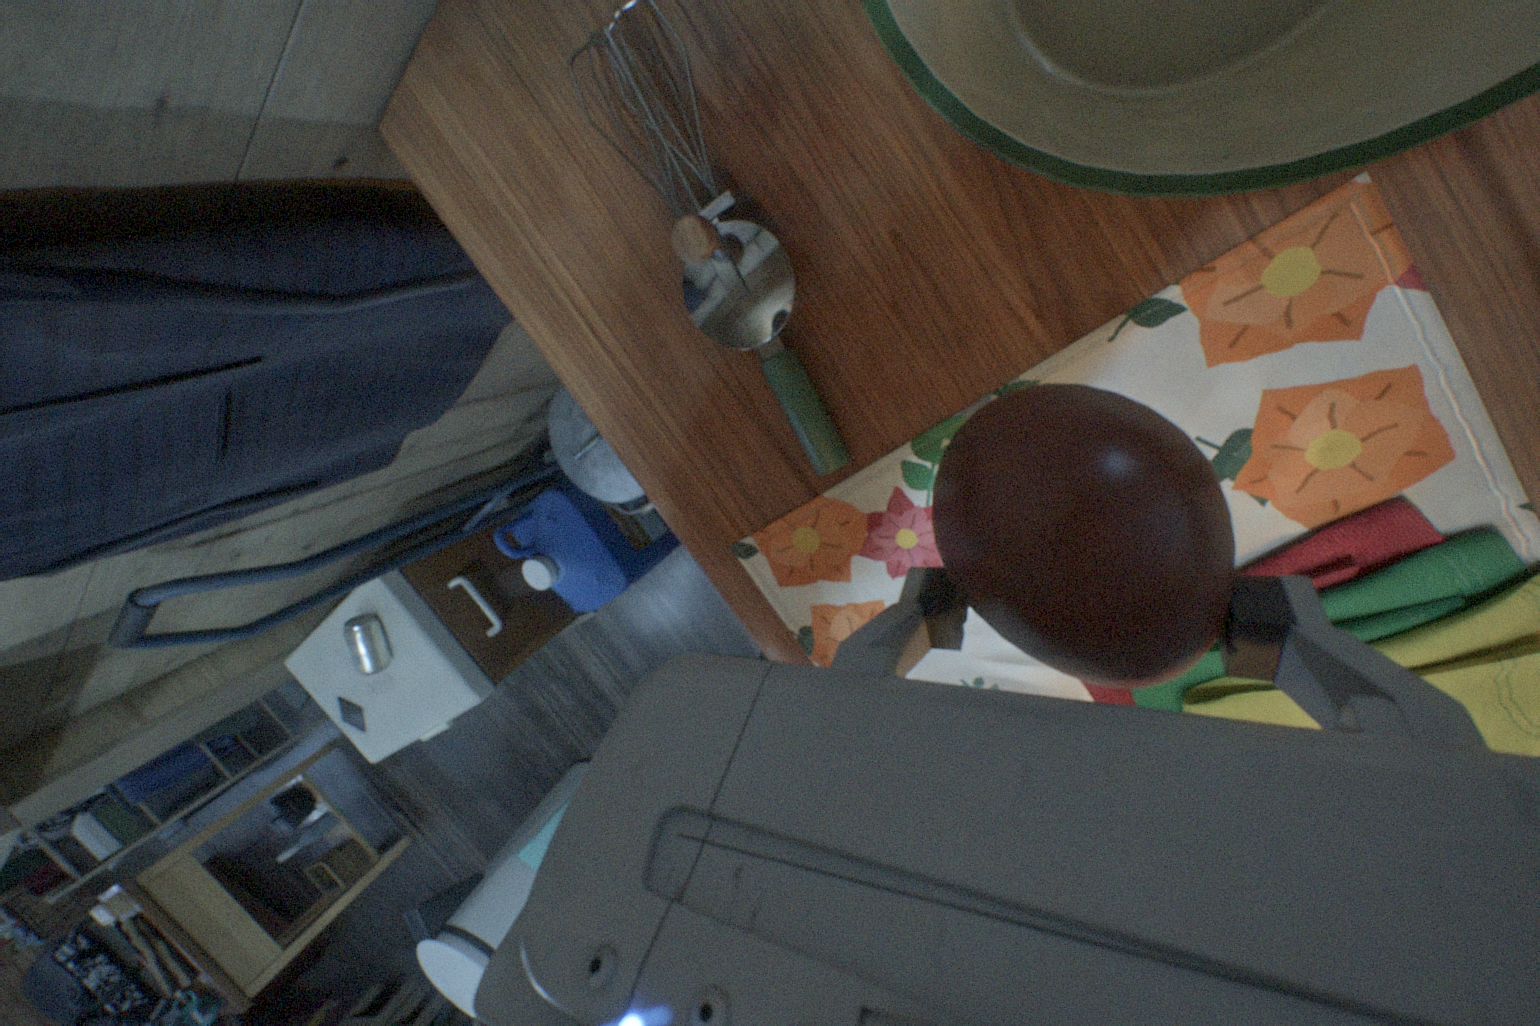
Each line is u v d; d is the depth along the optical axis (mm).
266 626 870
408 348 610
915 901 86
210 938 2294
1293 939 69
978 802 93
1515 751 294
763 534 416
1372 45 194
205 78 317
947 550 129
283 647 1494
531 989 104
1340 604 289
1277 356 275
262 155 375
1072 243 287
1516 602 266
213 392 459
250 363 438
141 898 2192
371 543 812
